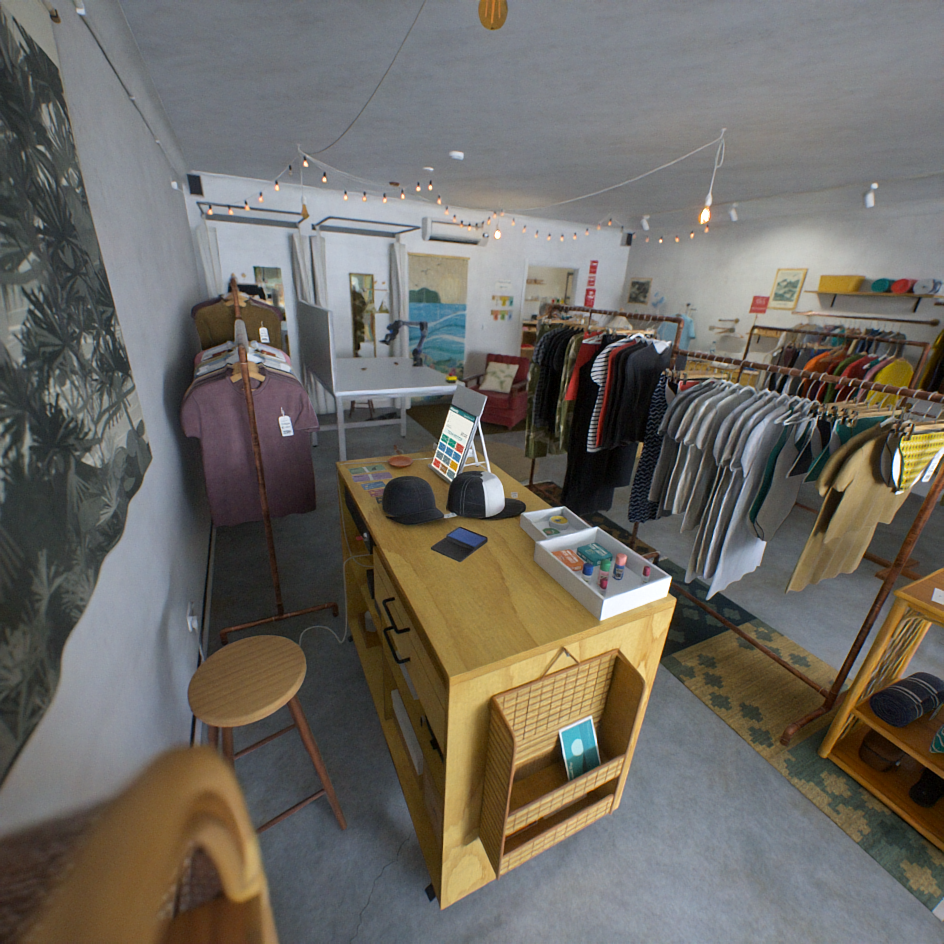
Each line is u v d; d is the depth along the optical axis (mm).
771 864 1452
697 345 6417
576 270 7077
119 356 1339
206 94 2561
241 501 2080
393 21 1738
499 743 959
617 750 1165
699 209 5075
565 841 1483
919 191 3786
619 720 1142
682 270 6477
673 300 6676
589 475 2926
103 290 1268
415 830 1392
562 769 1171
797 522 3735
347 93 2438
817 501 4156
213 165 4271
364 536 1498
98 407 1118
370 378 3768
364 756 1712
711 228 5987
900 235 4324
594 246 7002
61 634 778
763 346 5601
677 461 2185
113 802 174
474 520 1492
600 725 1217
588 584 1095
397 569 1215
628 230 7042
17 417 716
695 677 2147
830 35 1671
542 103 2426
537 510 1583
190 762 226
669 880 1398
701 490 2185
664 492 2305
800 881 1414
